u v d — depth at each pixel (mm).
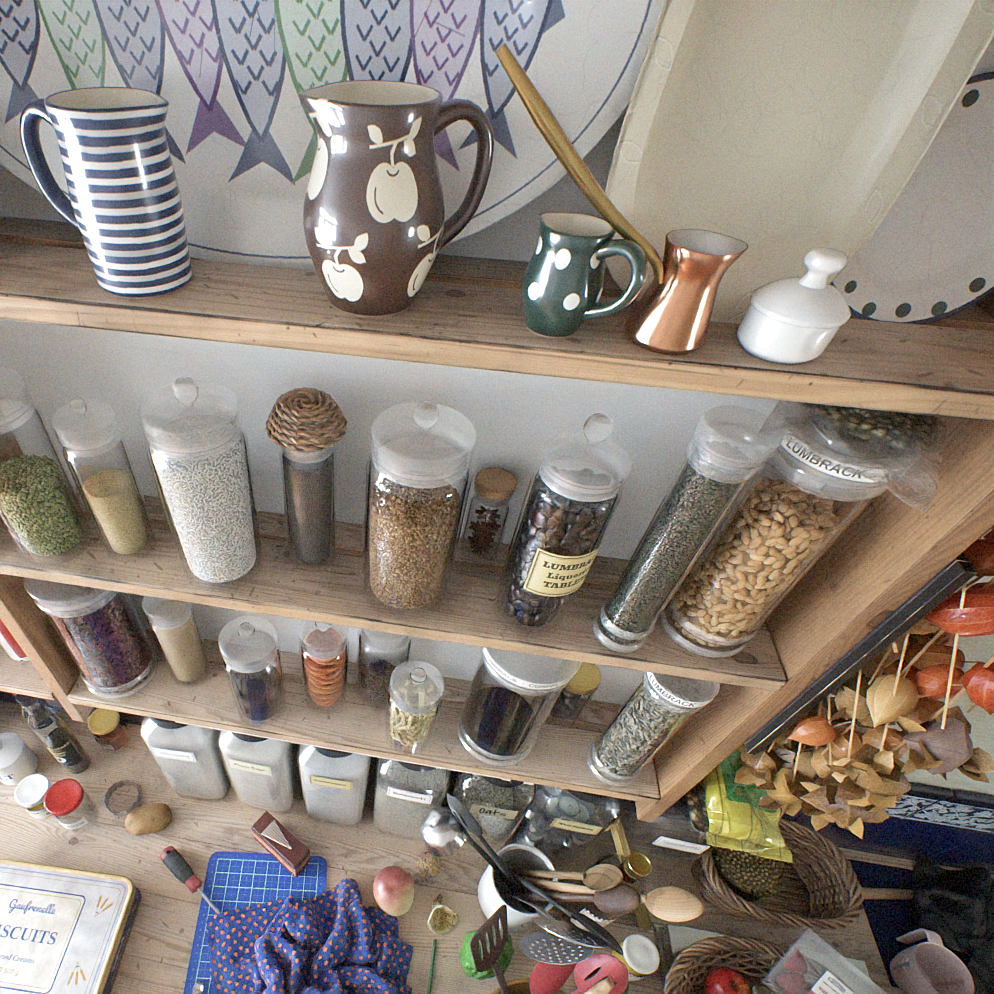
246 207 481
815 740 647
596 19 370
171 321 440
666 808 896
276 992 959
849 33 364
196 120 460
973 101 384
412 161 361
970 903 1088
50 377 688
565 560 556
